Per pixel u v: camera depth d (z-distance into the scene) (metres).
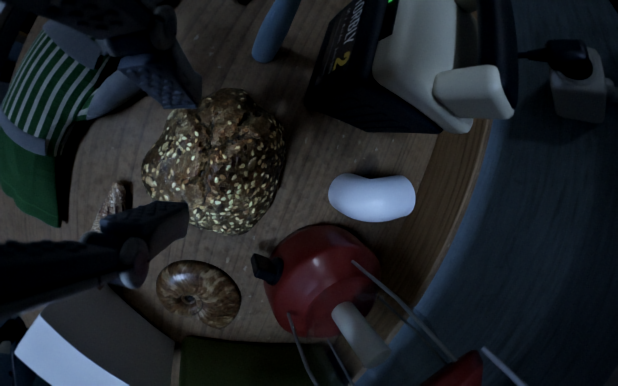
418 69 0.071
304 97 0.171
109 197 0.123
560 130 0.098
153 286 0.171
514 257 0.133
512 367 0.091
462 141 0.200
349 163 0.204
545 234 0.108
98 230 0.117
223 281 0.187
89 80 0.081
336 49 0.121
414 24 0.064
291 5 0.075
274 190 0.170
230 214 0.144
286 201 0.194
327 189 0.205
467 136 0.194
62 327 0.073
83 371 0.078
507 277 0.134
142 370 0.121
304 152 0.186
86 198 0.126
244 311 0.215
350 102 0.122
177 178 0.127
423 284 0.202
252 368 0.192
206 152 0.124
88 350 0.084
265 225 0.194
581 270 0.066
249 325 0.224
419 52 0.069
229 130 0.125
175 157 0.124
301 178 0.192
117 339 0.120
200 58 0.132
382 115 0.126
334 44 0.126
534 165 0.128
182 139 0.120
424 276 0.204
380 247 0.254
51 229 0.114
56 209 0.104
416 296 0.205
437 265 0.200
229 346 0.210
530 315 0.099
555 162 0.105
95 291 0.128
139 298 0.169
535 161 0.127
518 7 0.110
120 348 0.116
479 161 0.179
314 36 0.154
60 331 0.069
